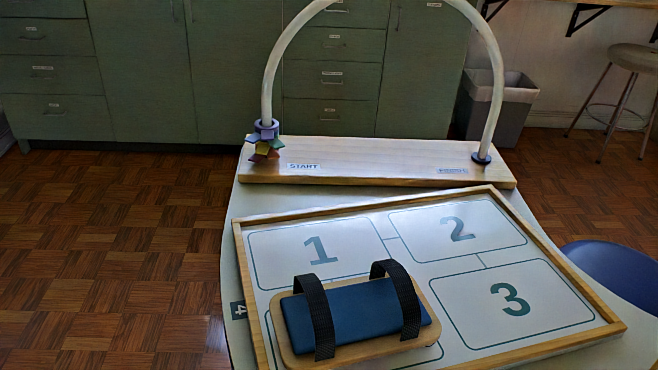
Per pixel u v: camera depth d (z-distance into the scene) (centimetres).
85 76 207.4
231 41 200.7
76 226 190.0
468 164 100.7
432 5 194.3
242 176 93.2
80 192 209.1
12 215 193.3
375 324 59.3
